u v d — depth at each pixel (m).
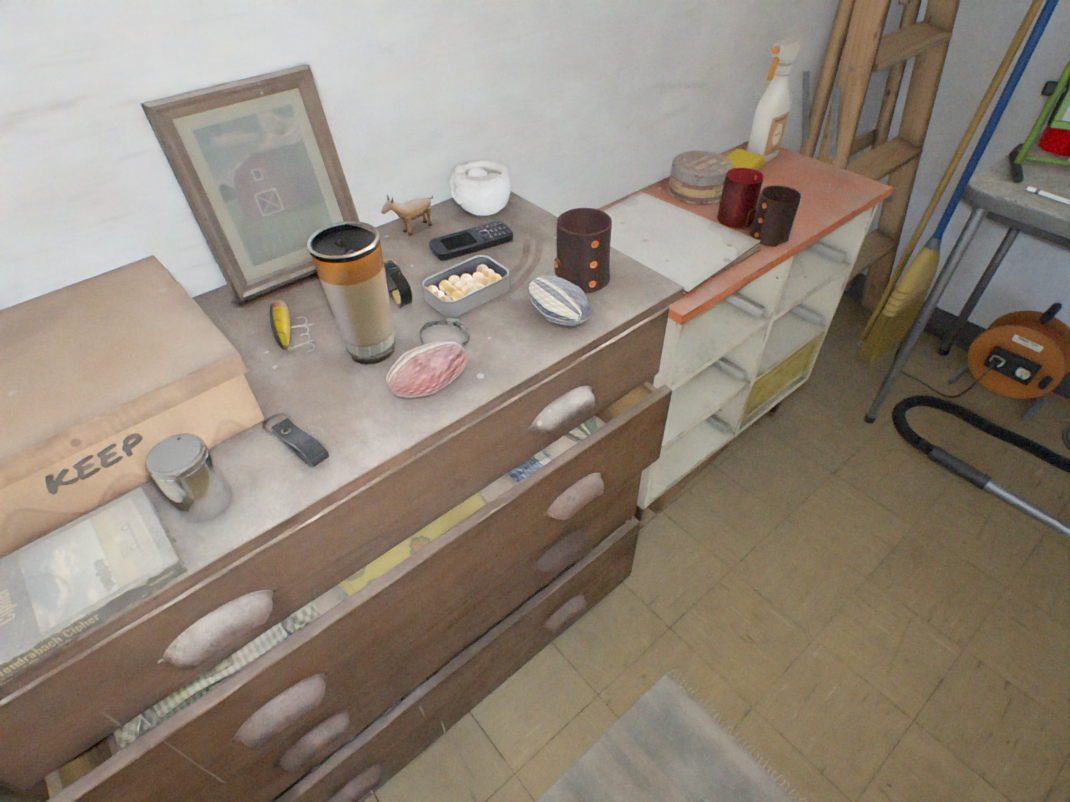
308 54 0.791
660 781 1.197
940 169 1.895
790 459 1.765
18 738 0.523
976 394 1.938
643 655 1.375
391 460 0.646
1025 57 1.462
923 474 1.719
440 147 0.991
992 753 1.226
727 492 1.686
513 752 1.241
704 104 1.367
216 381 0.615
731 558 1.543
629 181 1.342
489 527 0.793
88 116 0.681
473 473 0.757
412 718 0.996
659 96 1.259
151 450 0.554
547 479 0.826
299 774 0.881
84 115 0.678
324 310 0.828
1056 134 1.424
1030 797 1.172
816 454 1.776
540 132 1.108
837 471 1.731
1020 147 1.452
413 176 0.987
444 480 0.725
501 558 0.863
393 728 0.969
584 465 0.876
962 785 1.188
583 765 1.218
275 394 0.715
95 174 0.713
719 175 1.279
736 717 1.281
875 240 2.010
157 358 0.610
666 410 0.959
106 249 0.761
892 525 1.604
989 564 1.520
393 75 0.878
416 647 0.905
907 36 1.560
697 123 1.387
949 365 2.035
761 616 1.435
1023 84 1.650
